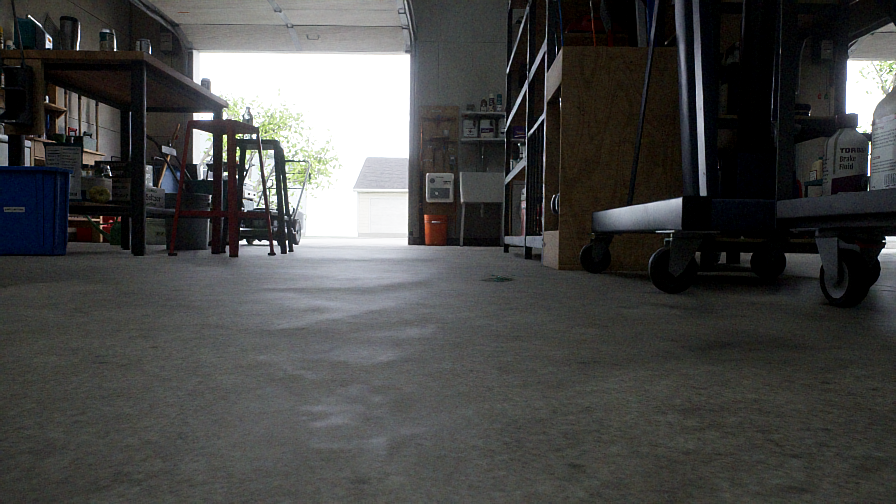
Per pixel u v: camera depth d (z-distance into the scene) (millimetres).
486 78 7630
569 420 373
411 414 381
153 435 335
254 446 319
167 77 3147
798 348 636
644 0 2187
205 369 499
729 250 2148
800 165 7635
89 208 2887
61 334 658
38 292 1104
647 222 1434
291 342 629
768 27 1562
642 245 2145
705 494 267
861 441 341
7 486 265
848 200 937
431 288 1308
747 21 1586
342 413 381
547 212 2500
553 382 471
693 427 363
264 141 3530
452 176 7389
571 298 1133
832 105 7610
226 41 7397
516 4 4393
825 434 353
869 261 1398
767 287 1471
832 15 2204
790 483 281
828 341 684
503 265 2435
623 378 488
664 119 2132
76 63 2868
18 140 2874
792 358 581
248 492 263
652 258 1266
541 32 3645
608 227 1796
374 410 388
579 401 417
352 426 355
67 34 2881
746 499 263
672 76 2127
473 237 7690
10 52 2833
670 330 750
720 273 2069
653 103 2130
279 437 334
